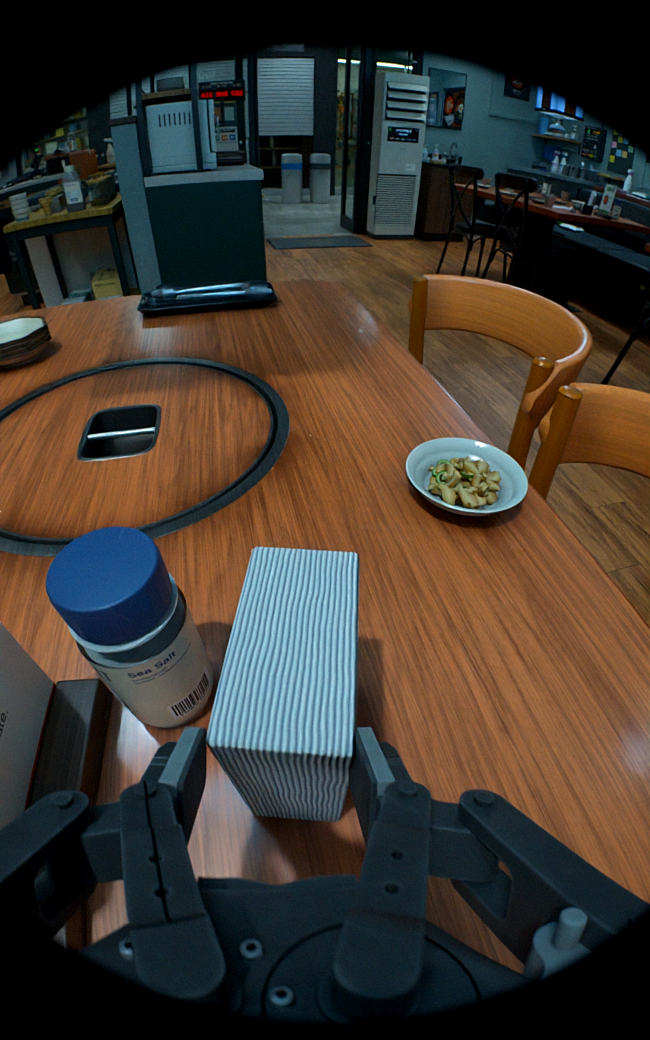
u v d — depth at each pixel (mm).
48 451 461
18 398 547
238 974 54
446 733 261
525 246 2770
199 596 329
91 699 245
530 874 77
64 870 84
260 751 136
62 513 392
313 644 162
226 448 469
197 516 390
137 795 96
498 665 294
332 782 159
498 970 54
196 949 50
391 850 77
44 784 209
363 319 757
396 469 448
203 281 1894
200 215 1698
